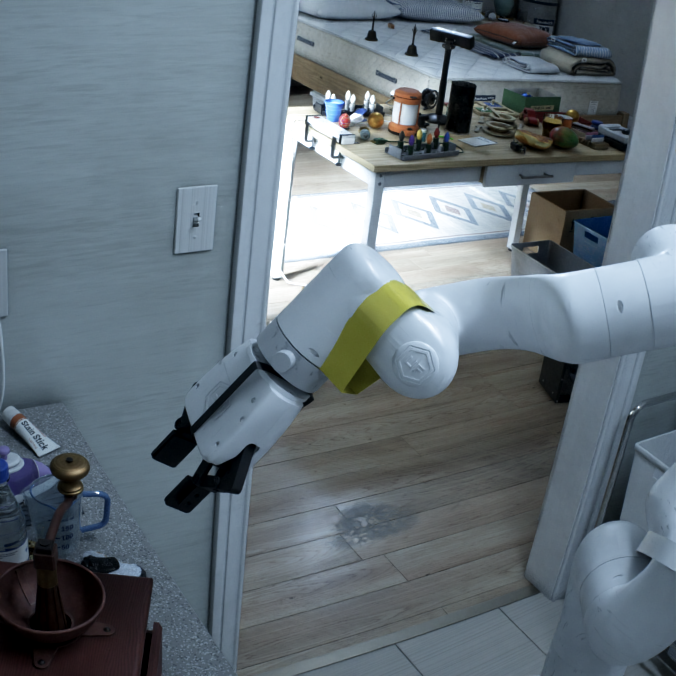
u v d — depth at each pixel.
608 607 0.979
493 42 6.782
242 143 1.668
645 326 0.905
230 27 1.561
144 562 1.358
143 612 1.069
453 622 2.649
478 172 3.901
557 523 2.703
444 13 7.305
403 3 7.208
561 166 4.068
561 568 2.716
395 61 6.006
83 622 1.027
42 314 1.619
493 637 2.614
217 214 1.704
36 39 1.411
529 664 2.531
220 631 2.142
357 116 4.062
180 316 1.757
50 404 1.677
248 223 1.723
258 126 1.649
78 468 1.104
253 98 1.621
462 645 2.577
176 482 1.913
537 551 2.790
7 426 1.602
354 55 6.370
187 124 1.602
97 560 1.295
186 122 1.599
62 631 0.962
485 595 2.767
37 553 0.973
